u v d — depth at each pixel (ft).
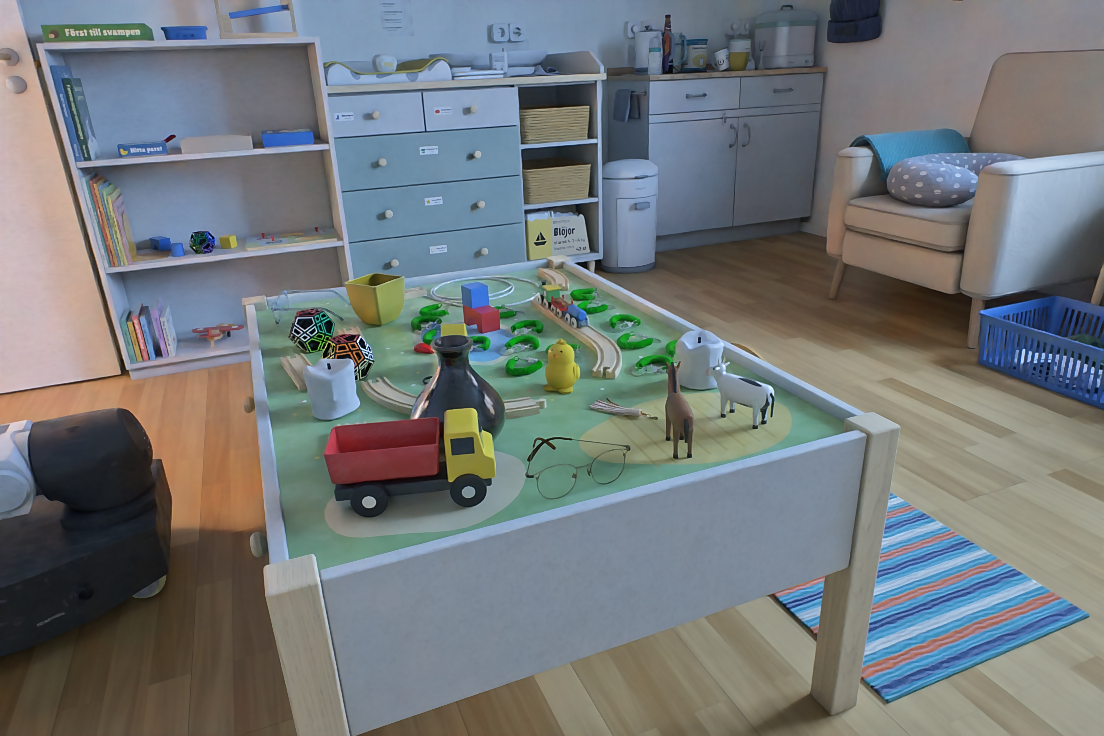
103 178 7.844
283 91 8.521
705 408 3.502
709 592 3.032
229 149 7.801
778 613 4.350
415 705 2.642
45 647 4.328
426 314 4.964
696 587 2.992
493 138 10.021
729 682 3.881
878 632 4.151
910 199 8.433
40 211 7.521
